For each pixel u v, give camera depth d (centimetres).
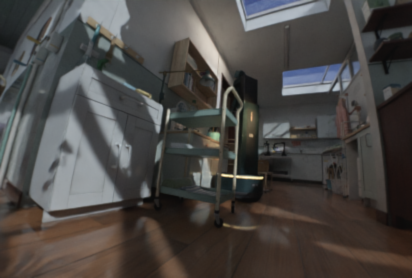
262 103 549.9
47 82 82.9
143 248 49.8
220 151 81.5
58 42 86.9
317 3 213.3
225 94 88.0
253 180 142.4
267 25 243.4
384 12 92.4
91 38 96.5
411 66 93.6
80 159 65.2
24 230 47.2
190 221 79.9
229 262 46.5
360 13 115.2
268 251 54.5
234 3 212.6
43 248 40.2
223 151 84.1
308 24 231.6
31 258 35.1
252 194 139.3
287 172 413.7
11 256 34.0
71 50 86.2
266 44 284.0
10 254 34.6
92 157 70.0
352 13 120.4
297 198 172.5
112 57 111.0
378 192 95.1
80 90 64.7
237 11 224.6
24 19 255.8
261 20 250.1
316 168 421.6
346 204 147.5
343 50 272.5
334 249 56.3
